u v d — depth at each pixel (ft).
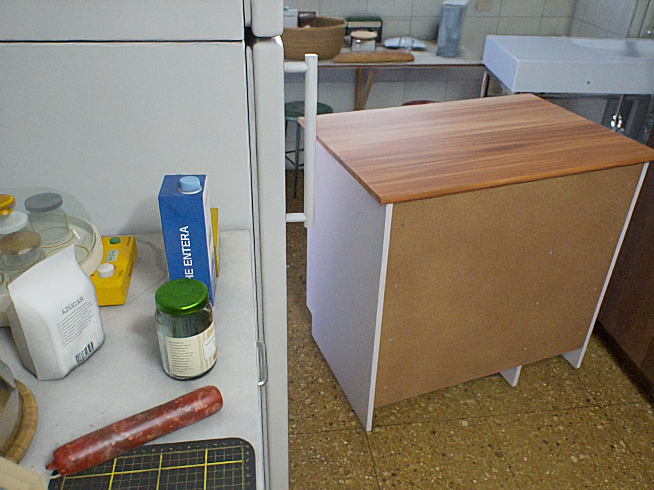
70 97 3.122
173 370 2.468
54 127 3.193
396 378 5.774
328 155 5.681
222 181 3.498
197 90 3.197
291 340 7.202
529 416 6.260
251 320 2.866
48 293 2.365
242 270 3.236
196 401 2.257
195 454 2.171
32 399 2.321
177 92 3.187
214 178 3.481
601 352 7.171
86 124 3.209
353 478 5.541
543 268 5.766
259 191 3.582
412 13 10.331
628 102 9.829
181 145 3.346
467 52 9.897
